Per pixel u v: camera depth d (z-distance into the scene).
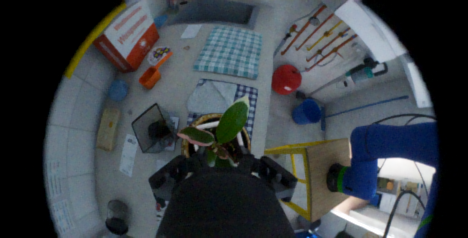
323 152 0.510
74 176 0.119
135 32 0.119
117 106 0.244
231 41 0.300
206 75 0.303
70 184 0.096
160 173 0.098
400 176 0.744
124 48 0.129
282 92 1.061
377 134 0.215
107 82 0.193
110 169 0.252
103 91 0.193
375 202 1.692
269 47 0.334
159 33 0.238
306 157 0.506
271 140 1.301
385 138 0.182
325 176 0.521
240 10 0.345
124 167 0.266
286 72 0.851
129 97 0.253
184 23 0.253
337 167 0.493
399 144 0.128
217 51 0.296
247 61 0.316
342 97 1.100
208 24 0.278
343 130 1.136
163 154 0.295
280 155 1.330
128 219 0.272
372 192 0.294
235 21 0.444
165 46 0.249
